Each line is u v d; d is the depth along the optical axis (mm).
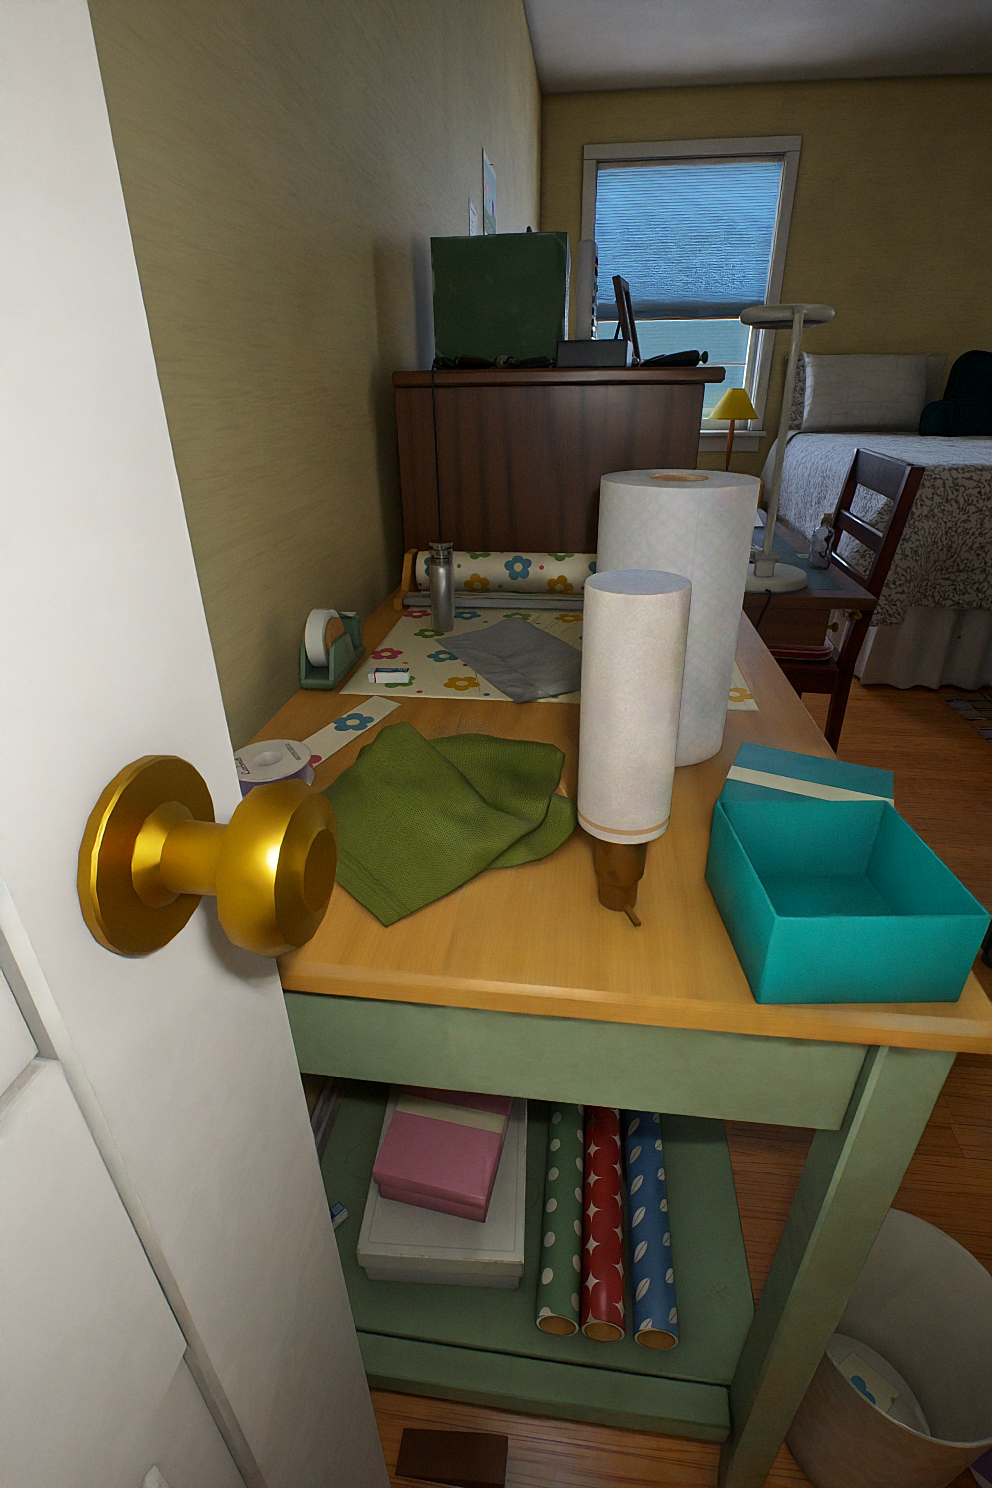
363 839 489
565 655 823
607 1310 688
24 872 170
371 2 990
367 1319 718
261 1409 324
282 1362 346
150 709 215
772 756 573
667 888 460
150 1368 234
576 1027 423
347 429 991
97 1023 200
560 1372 676
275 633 793
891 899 433
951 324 3804
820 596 1146
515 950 411
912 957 356
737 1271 753
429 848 483
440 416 1092
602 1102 451
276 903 188
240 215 665
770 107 3495
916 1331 778
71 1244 193
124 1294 218
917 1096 399
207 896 254
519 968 399
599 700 367
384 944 417
